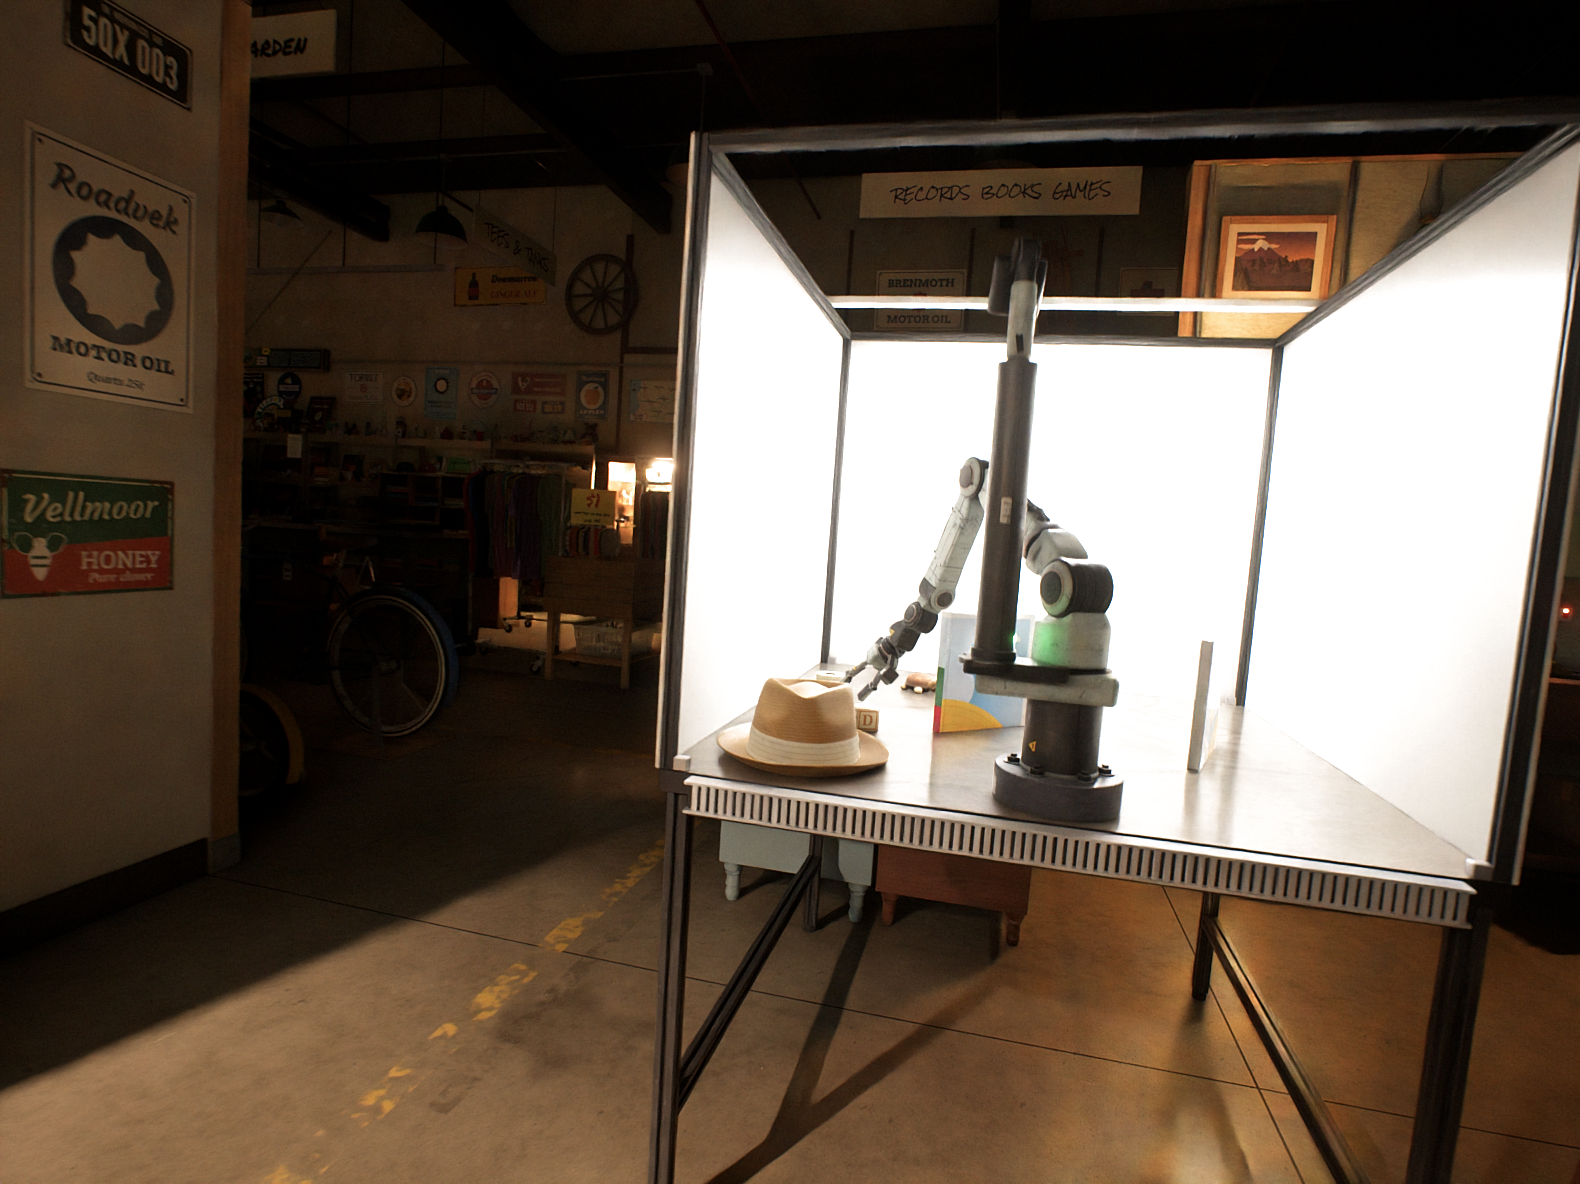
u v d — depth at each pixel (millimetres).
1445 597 1134
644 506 7165
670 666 1172
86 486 1939
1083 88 6610
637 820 3028
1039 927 2382
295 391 10349
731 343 1328
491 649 6501
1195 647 2025
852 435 2195
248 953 1949
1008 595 1085
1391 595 1292
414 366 9928
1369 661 1348
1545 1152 1554
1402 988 2148
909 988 2012
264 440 10465
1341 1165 1191
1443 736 1108
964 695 1533
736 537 1439
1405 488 1276
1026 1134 1528
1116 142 7451
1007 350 1080
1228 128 960
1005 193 4816
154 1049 1587
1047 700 1088
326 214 9089
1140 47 6009
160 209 2051
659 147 8209
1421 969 2257
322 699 4493
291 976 1869
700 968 2041
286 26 3709
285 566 3872
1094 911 2510
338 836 2677
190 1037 1631
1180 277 3308
